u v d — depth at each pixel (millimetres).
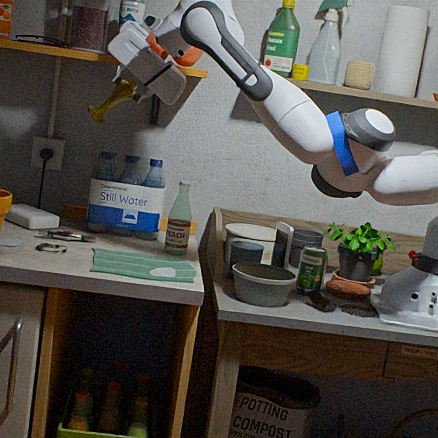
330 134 1650
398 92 2130
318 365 1821
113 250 1932
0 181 2255
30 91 2215
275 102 1660
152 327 2359
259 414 2160
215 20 1662
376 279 2245
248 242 2061
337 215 2332
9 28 2023
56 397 2051
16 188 2261
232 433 2173
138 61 1832
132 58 1829
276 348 1807
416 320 1851
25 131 2235
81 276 1686
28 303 1715
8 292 1708
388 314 1866
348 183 1714
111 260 1841
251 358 1808
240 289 1817
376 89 2164
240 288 1816
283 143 1683
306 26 2226
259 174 2297
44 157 2181
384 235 2312
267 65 2160
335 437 2462
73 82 2218
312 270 1934
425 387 2448
